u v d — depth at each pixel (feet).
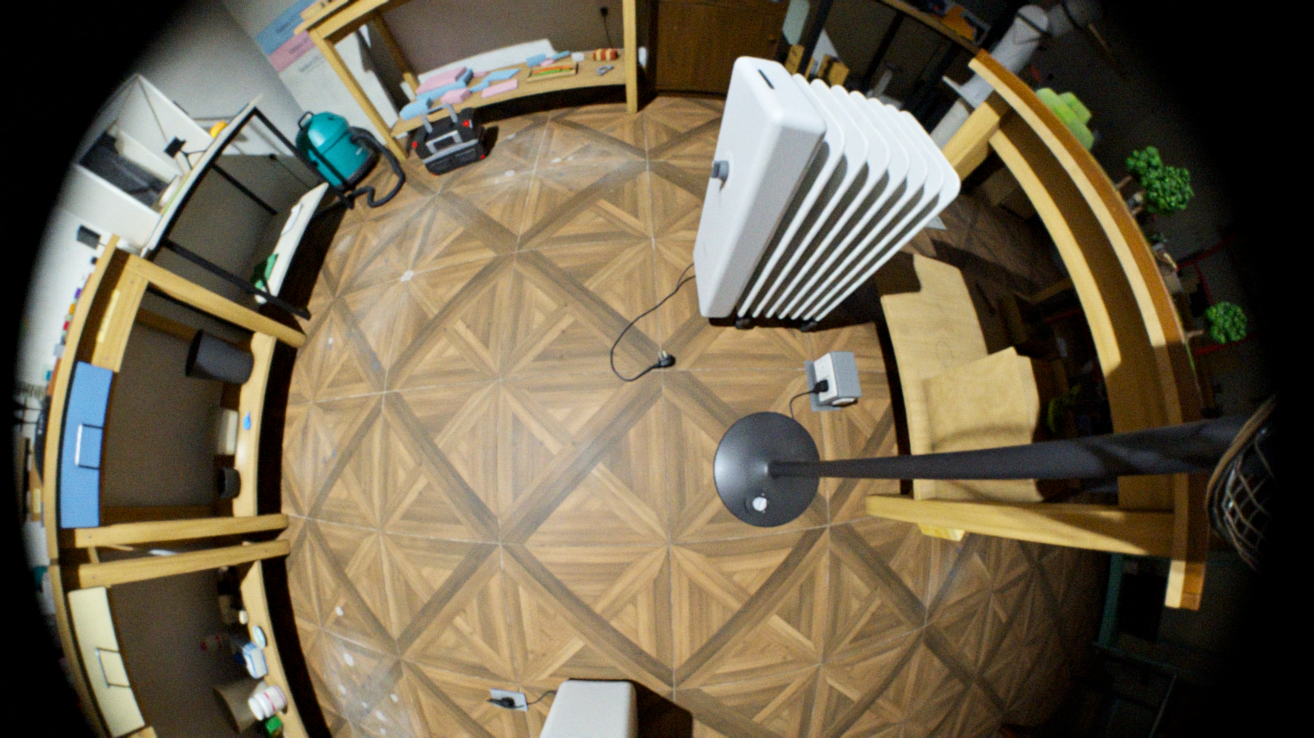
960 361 1.997
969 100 1.253
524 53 2.836
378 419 2.587
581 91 3.474
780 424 2.545
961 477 0.706
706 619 2.355
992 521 1.143
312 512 2.406
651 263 2.847
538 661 2.267
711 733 2.146
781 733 2.126
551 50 2.881
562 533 2.461
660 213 2.958
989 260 3.109
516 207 2.983
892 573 2.396
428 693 2.140
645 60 3.143
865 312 2.814
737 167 1.186
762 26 2.006
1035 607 2.206
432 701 2.124
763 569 2.424
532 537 2.451
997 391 1.254
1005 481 1.191
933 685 2.133
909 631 2.282
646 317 2.753
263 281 2.108
